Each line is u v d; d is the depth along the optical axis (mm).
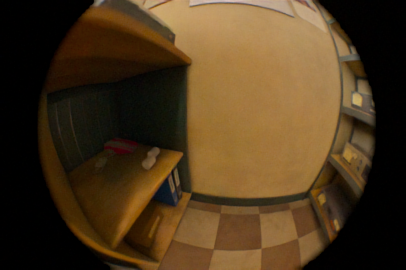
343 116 277
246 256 243
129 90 527
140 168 402
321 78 290
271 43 324
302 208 446
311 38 216
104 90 443
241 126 485
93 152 391
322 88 306
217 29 355
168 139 565
